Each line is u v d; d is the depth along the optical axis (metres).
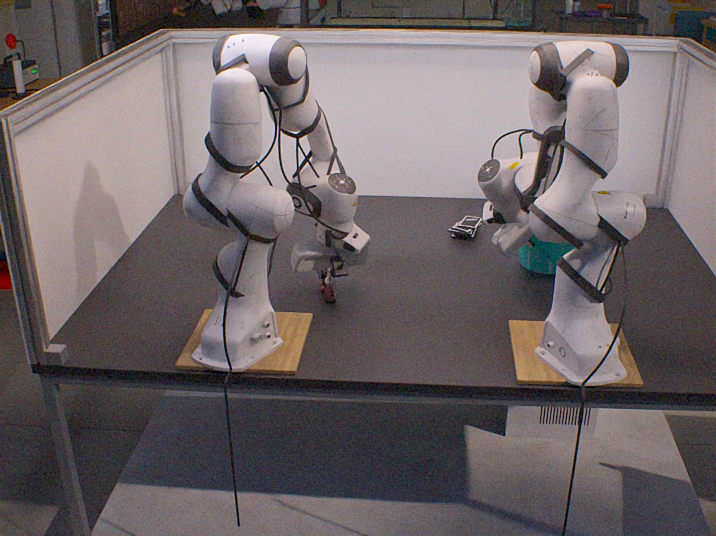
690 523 2.223
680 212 2.640
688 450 2.888
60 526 2.529
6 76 4.218
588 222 1.705
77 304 2.113
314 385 1.816
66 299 2.045
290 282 2.255
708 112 2.378
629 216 1.717
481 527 2.228
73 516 2.059
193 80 2.768
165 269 2.332
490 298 2.167
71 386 3.271
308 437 2.606
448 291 2.205
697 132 2.479
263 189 1.760
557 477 2.419
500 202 2.094
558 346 1.827
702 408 1.778
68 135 2.020
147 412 3.113
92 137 2.170
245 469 2.457
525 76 2.678
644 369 1.840
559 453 2.525
